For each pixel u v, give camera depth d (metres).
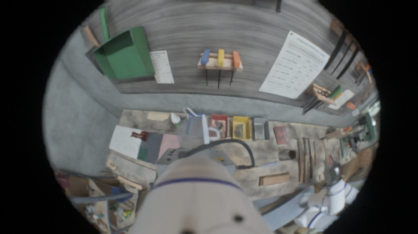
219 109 0.635
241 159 0.570
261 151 0.590
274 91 0.383
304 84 0.298
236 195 0.054
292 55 0.206
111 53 0.198
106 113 0.794
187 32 0.196
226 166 0.149
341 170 0.304
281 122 0.693
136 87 0.431
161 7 0.102
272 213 0.425
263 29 0.160
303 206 0.358
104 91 0.488
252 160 0.165
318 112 0.491
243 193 0.063
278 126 0.646
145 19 0.128
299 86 0.317
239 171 0.533
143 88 0.440
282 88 0.356
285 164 0.533
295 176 0.478
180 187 0.054
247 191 0.465
